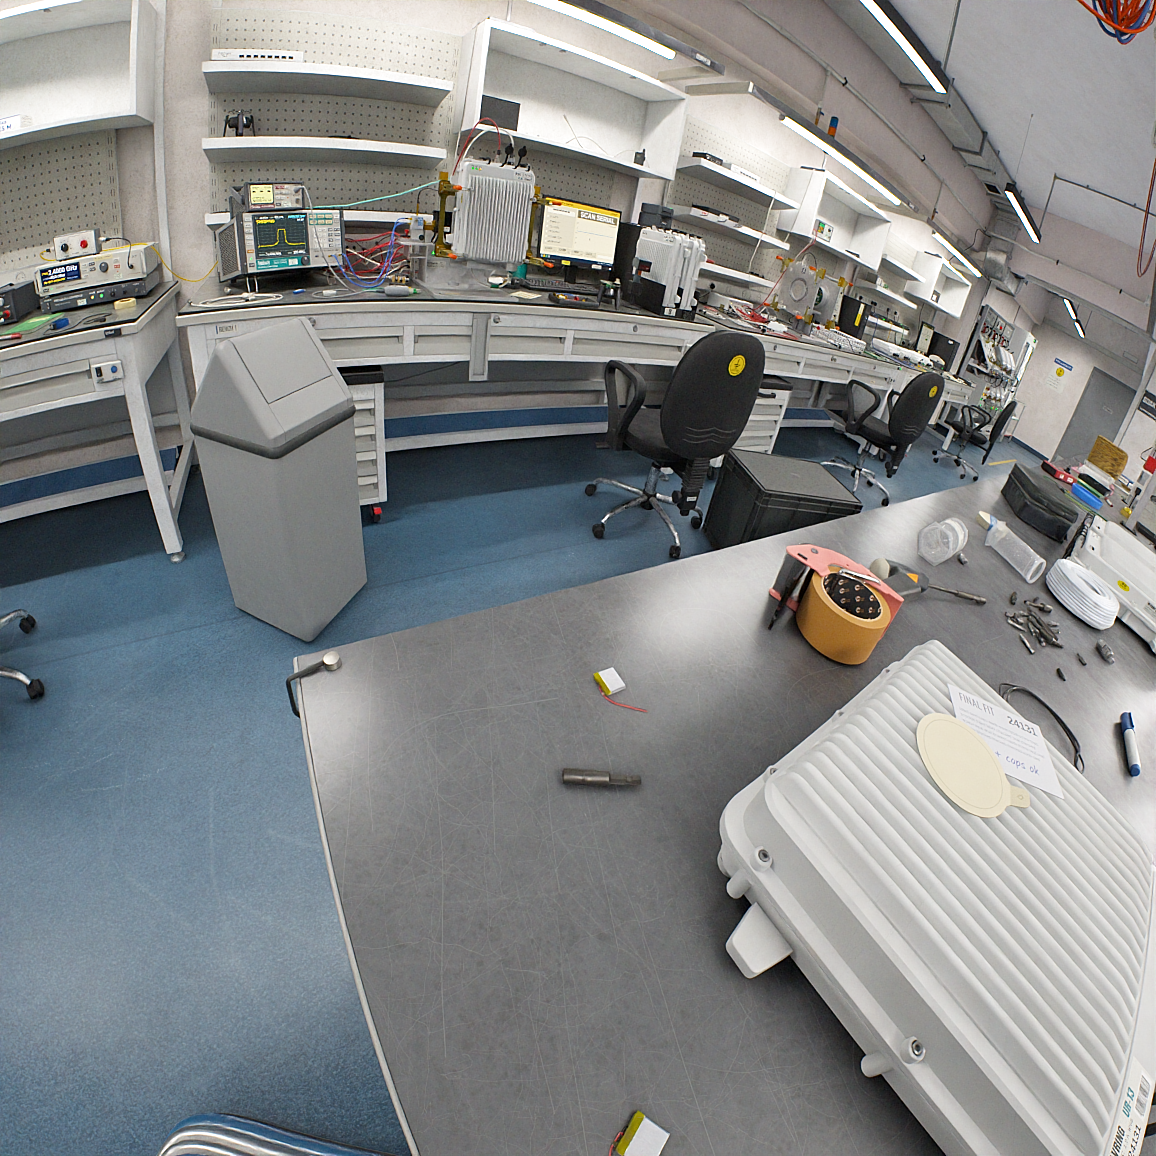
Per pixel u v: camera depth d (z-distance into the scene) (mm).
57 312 1189
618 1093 202
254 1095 601
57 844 780
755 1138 186
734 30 2113
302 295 1487
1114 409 6569
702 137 2533
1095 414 6930
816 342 2975
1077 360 7023
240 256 1354
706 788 363
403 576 1800
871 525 813
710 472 2956
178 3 1063
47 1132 369
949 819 252
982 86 2403
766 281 3128
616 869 303
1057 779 279
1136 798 394
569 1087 202
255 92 1416
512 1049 213
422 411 2722
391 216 1837
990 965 184
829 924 231
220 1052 635
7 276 1145
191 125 1378
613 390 2074
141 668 1222
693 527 2468
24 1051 448
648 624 499
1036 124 2436
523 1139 179
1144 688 591
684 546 2328
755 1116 196
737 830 283
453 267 1893
